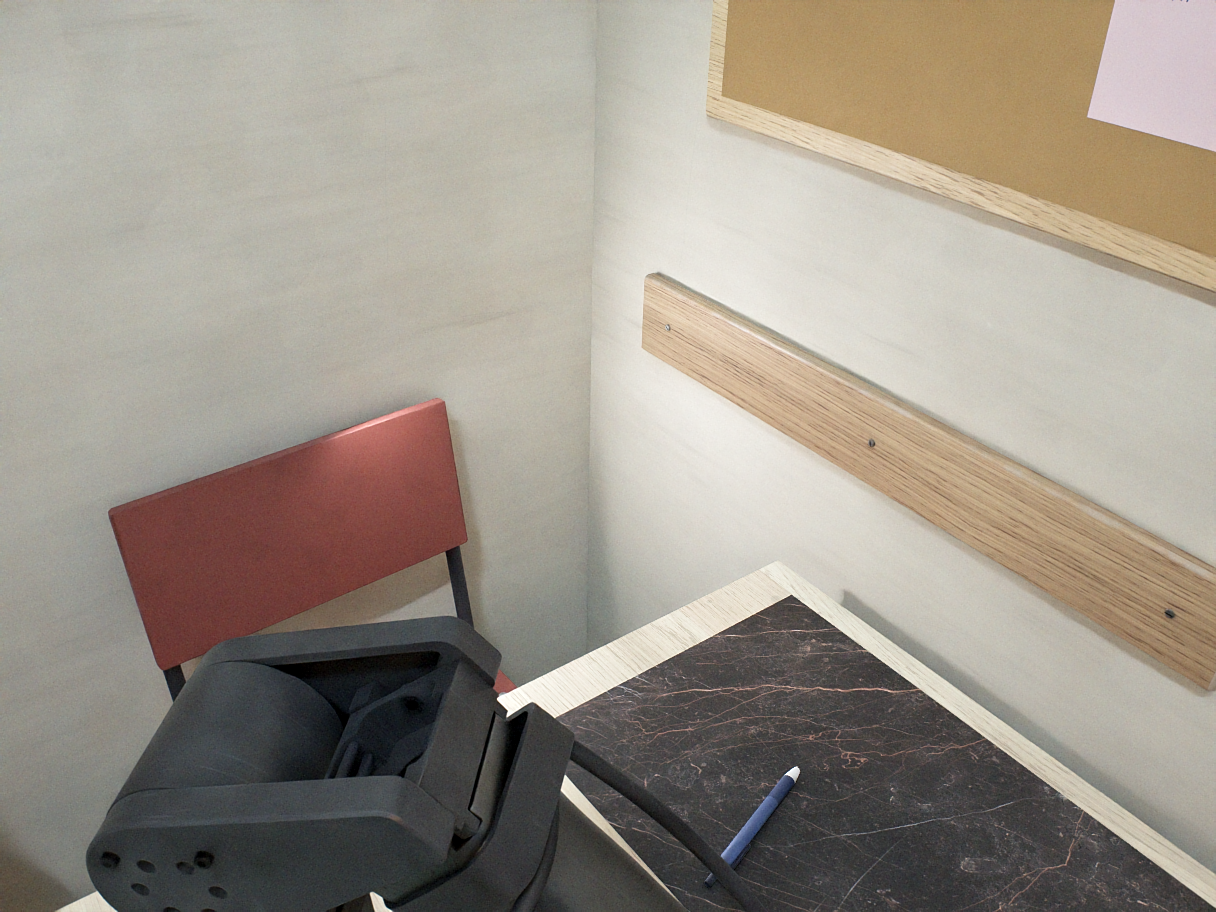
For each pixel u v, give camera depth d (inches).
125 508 39.95
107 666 44.84
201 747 13.13
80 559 41.89
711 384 45.47
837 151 36.02
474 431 51.49
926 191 34.23
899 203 35.27
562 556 59.55
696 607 40.89
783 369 41.47
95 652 44.18
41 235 35.64
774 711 36.28
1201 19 25.20
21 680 42.63
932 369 36.34
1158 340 29.37
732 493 47.85
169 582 41.76
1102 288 30.27
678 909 15.56
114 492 41.52
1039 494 33.46
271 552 44.21
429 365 48.09
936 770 34.16
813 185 38.14
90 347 38.39
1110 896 30.18
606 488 56.80
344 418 46.59
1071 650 35.15
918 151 33.29
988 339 34.07
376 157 41.92
